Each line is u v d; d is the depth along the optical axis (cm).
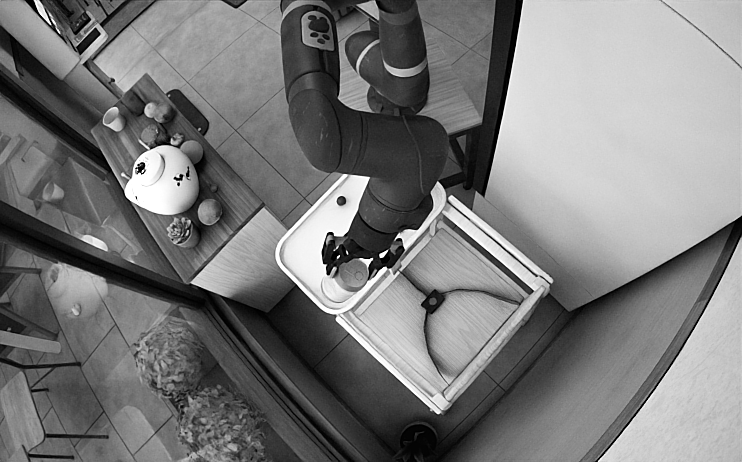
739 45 34.0
